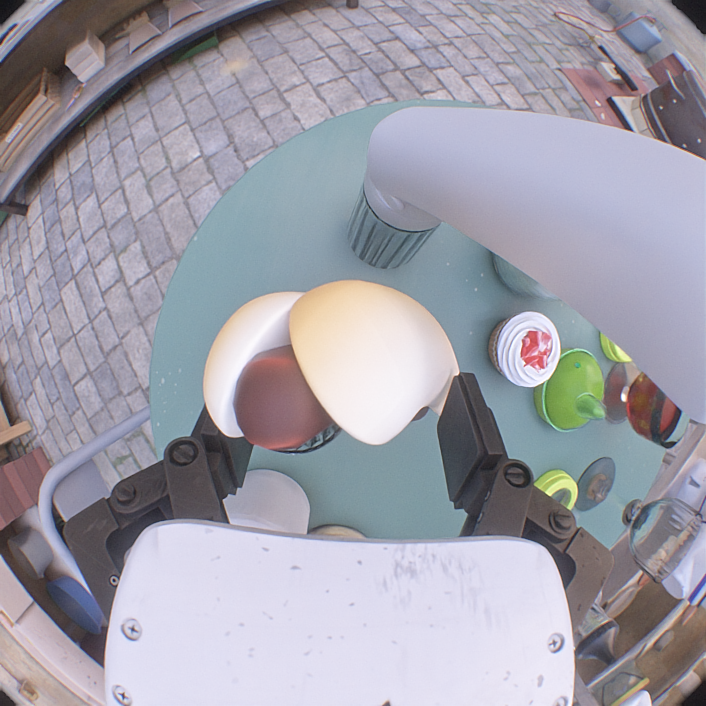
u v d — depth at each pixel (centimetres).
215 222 28.4
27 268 95.0
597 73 86.5
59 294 97.7
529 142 6.7
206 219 28.3
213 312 29.4
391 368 6.8
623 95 87.7
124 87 83.0
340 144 27.7
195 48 81.9
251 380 7.0
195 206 95.8
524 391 31.0
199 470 8.0
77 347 100.5
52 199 91.8
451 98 92.3
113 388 102.5
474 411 10.4
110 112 87.7
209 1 62.0
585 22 79.0
